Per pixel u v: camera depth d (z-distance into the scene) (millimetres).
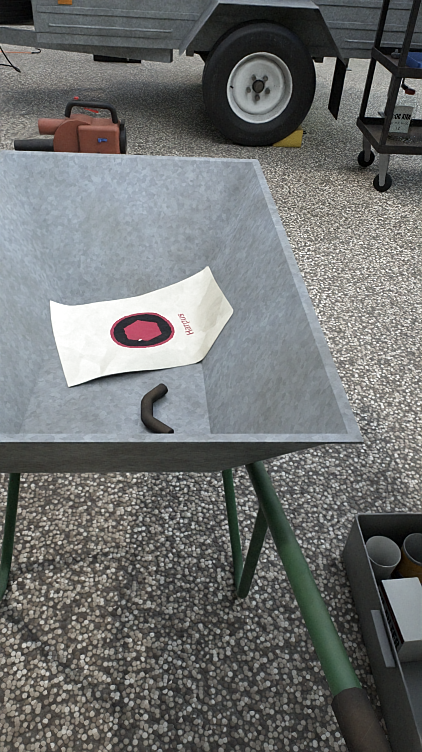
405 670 1073
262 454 798
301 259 2256
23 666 1045
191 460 835
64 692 1016
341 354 1805
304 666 1073
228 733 981
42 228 1321
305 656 1087
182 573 1203
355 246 2364
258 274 1093
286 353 893
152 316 1260
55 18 2928
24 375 1059
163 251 1337
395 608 1070
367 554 1101
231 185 1365
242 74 2997
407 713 909
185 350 1177
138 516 1305
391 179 2765
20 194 1313
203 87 2990
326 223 2513
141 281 1327
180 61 4633
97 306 1277
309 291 2079
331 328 1910
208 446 738
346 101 4007
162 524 1292
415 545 1204
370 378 1723
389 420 1589
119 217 1337
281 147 3221
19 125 3260
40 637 1087
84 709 997
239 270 1176
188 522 1300
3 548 1163
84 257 1322
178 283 1330
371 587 1072
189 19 2956
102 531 1270
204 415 1039
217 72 2928
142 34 2995
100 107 2620
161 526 1288
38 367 1108
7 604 1132
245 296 1101
